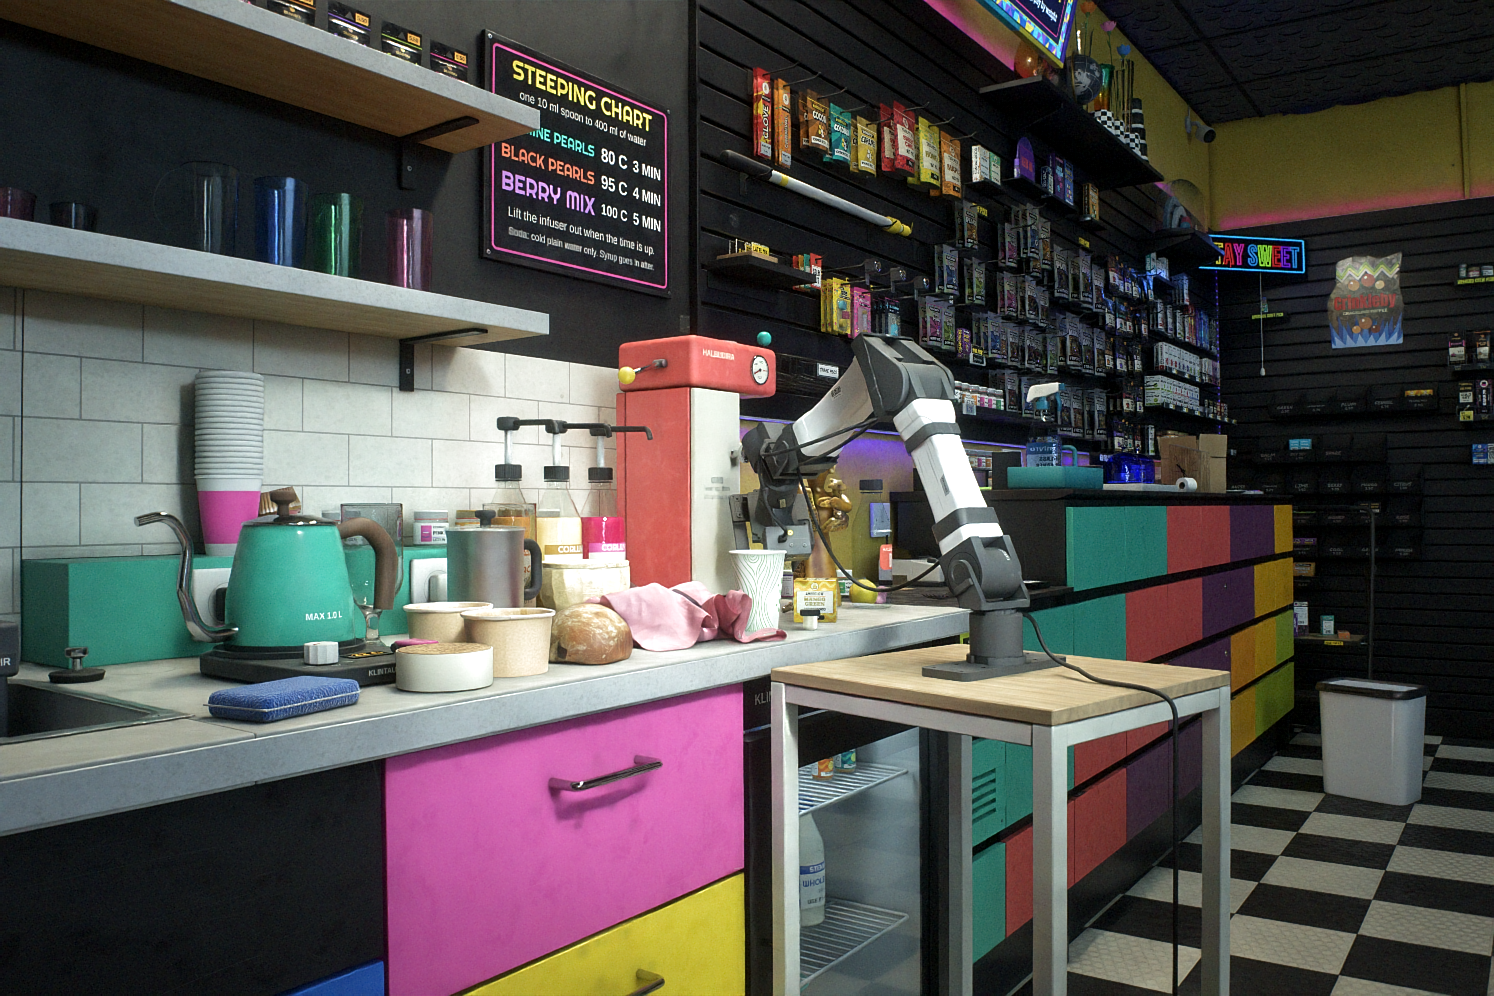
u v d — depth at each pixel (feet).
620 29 7.003
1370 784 13.345
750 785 4.658
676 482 6.030
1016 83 10.998
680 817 4.262
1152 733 10.418
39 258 3.696
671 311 7.369
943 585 8.901
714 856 4.427
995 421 11.197
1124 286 14.385
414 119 5.375
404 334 5.457
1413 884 10.355
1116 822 9.548
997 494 9.117
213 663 3.711
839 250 8.973
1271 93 17.652
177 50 4.487
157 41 4.392
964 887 5.190
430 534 5.423
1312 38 15.477
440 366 5.805
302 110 5.195
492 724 3.429
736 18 7.894
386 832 3.196
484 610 3.999
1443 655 16.996
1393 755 13.137
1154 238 15.228
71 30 4.258
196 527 4.734
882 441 9.619
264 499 4.737
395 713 3.156
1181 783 11.216
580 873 3.823
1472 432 16.805
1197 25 15.108
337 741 2.989
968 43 11.052
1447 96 17.058
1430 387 17.133
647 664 4.064
